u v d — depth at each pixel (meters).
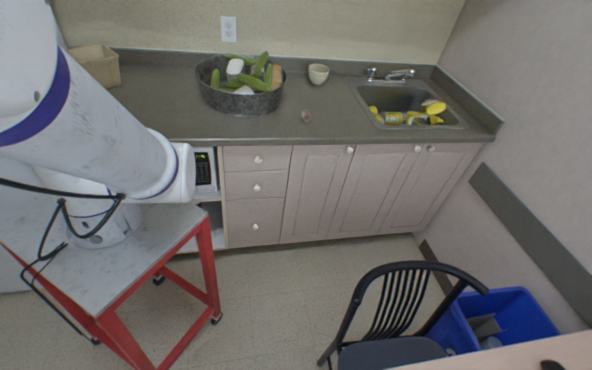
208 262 1.107
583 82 1.070
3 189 1.061
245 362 1.421
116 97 1.243
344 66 1.680
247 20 1.438
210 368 1.386
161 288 1.622
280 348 1.485
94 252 0.802
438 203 1.784
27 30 0.212
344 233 1.817
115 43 1.399
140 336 1.443
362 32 1.585
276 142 1.192
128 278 0.763
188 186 0.752
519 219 1.316
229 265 1.773
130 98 1.251
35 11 0.220
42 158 0.321
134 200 0.733
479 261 1.558
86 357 1.354
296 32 1.520
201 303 1.593
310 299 1.687
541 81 1.212
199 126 1.172
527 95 1.271
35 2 0.220
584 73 1.066
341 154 1.348
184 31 1.419
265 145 1.193
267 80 1.246
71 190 0.682
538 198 1.245
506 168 1.382
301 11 1.456
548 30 1.177
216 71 1.321
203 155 1.229
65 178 0.657
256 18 1.439
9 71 0.196
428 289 1.830
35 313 1.456
